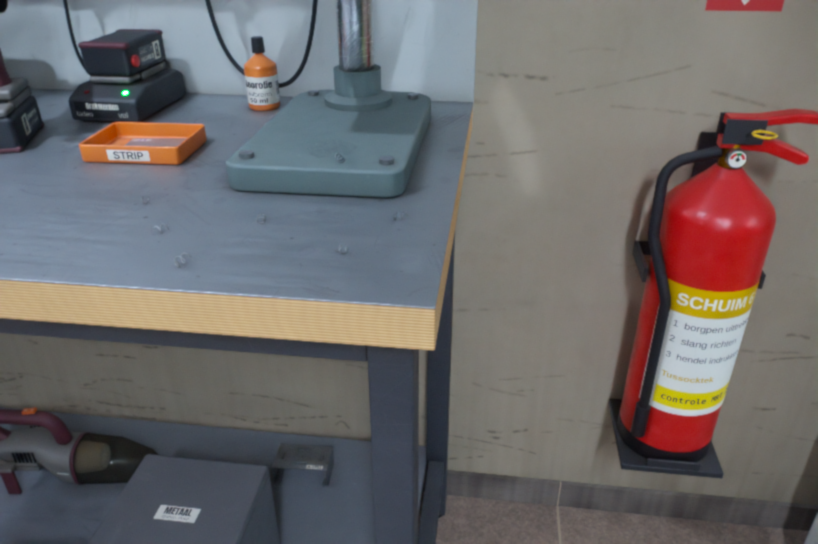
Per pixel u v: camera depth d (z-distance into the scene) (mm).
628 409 1122
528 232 1109
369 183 665
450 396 1307
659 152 1014
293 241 591
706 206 902
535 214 1092
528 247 1123
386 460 615
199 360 1348
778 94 950
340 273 540
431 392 1208
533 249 1124
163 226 619
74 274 541
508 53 971
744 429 1252
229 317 524
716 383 1020
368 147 721
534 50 964
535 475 1382
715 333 968
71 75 1054
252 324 525
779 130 974
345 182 668
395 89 997
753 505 1330
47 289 535
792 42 914
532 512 1389
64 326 592
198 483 982
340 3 804
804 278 1085
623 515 1381
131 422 1387
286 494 1218
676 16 917
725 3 900
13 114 795
